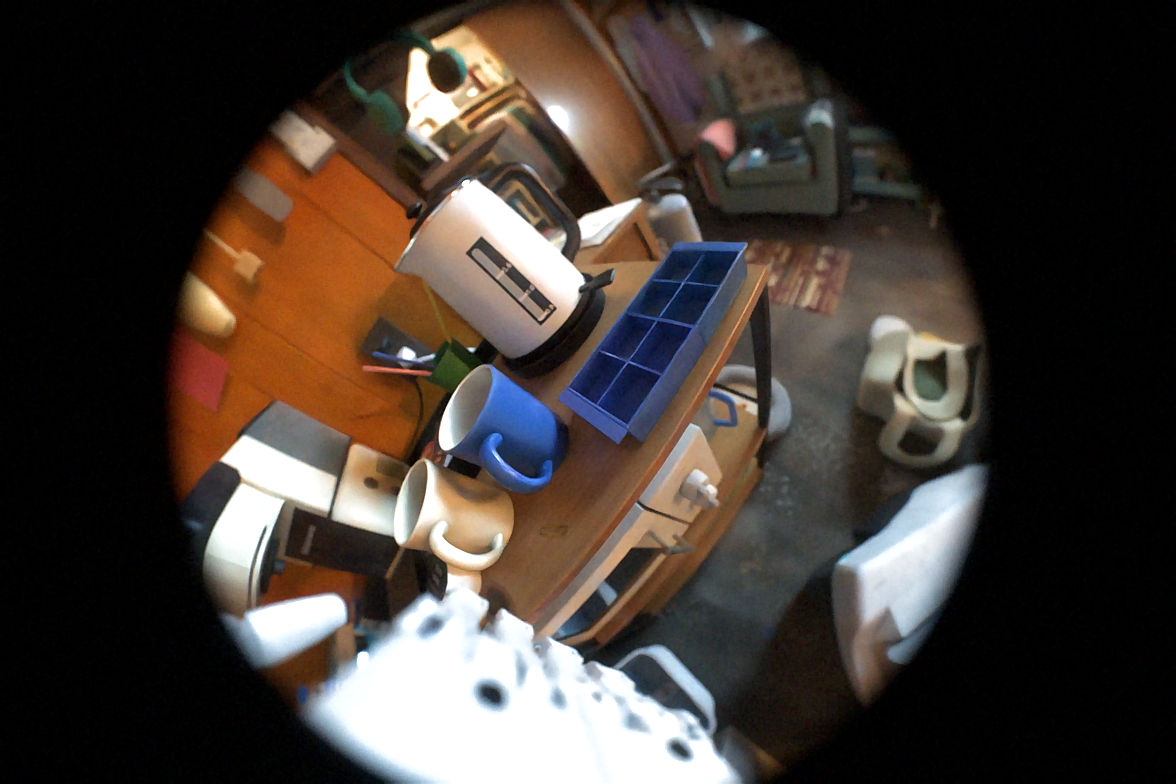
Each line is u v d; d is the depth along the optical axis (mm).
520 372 321
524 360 313
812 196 752
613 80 968
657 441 182
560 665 56
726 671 485
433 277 224
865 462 513
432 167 307
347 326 305
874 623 189
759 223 1199
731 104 811
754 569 607
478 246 206
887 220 619
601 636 419
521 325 268
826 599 429
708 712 366
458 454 172
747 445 439
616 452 200
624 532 268
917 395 366
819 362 731
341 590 419
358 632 397
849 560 304
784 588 523
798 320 845
